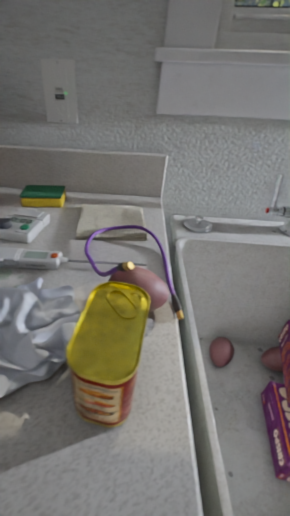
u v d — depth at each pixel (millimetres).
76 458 217
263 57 465
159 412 248
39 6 487
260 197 654
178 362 290
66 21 496
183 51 470
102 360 202
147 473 211
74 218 549
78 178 637
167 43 486
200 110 544
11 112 594
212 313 700
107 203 612
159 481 207
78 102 571
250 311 685
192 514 192
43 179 646
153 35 496
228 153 603
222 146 595
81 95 563
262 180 630
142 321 234
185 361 425
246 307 679
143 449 224
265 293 651
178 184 654
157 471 212
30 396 256
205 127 576
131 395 220
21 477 206
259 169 616
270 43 586
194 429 348
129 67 528
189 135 588
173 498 199
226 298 670
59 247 462
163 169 606
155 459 218
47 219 521
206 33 473
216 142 592
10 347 287
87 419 234
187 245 599
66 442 226
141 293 262
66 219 544
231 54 466
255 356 704
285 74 498
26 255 412
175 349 303
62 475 208
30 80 556
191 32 474
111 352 208
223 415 583
